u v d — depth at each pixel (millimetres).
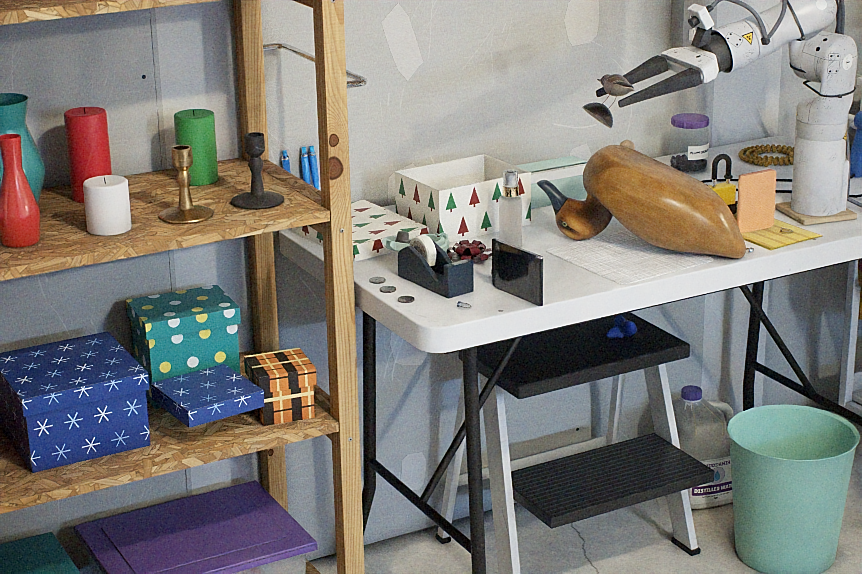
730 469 3527
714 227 2800
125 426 2714
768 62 3535
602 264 2825
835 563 3321
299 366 2812
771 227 2992
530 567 3330
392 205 3168
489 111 3233
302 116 3040
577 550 3391
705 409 3501
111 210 2574
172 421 2834
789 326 3802
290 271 3125
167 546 2914
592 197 2898
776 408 3382
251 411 2867
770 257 2859
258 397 2758
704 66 2588
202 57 2910
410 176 3048
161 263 2992
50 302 2911
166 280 3007
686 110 3468
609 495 3125
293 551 2909
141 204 2739
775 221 3025
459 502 3489
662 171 2859
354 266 2844
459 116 3203
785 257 2876
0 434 2798
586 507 3082
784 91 3582
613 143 3402
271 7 2945
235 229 2615
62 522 3052
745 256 2854
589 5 3270
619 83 2579
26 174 2645
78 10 2388
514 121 3268
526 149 3302
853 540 3407
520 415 3498
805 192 3017
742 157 3406
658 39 3377
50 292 2905
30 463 2657
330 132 2644
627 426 3654
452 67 3162
